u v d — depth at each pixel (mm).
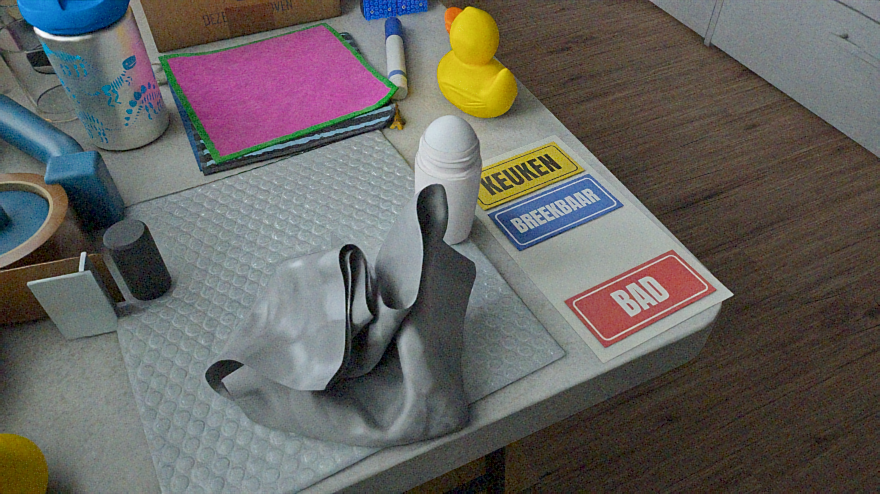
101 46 507
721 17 1992
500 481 838
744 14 1912
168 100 630
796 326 1337
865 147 1700
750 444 1163
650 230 510
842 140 1753
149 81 559
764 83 1938
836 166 1680
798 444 1163
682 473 1127
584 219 516
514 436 430
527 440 1168
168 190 543
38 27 494
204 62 664
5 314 434
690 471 1129
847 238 1506
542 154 571
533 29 2154
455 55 598
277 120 598
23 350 435
